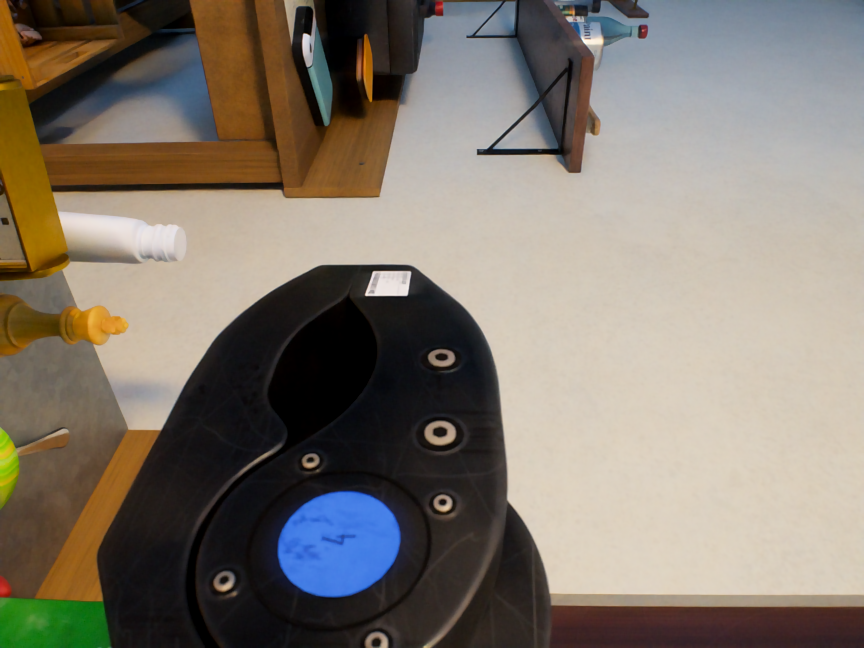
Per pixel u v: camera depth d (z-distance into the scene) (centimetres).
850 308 77.3
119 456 57.3
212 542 9.4
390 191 107.3
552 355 71.1
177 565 9.1
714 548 50.7
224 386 12.2
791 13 227.9
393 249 91.2
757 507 53.8
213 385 12.2
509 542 10.8
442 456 10.7
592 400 65.0
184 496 10.1
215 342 13.5
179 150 104.5
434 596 8.6
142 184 112.1
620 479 56.7
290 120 97.8
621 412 63.5
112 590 8.8
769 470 57.1
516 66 171.5
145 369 70.4
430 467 10.5
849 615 47.3
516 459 58.8
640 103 143.7
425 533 9.5
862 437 60.0
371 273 17.1
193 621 8.6
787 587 47.8
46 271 32.2
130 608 8.6
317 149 117.2
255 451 10.8
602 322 75.9
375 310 14.7
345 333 16.1
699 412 63.3
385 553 9.2
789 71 164.4
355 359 17.0
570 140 110.3
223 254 91.0
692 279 83.3
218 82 102.0
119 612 8.5
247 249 92.1
